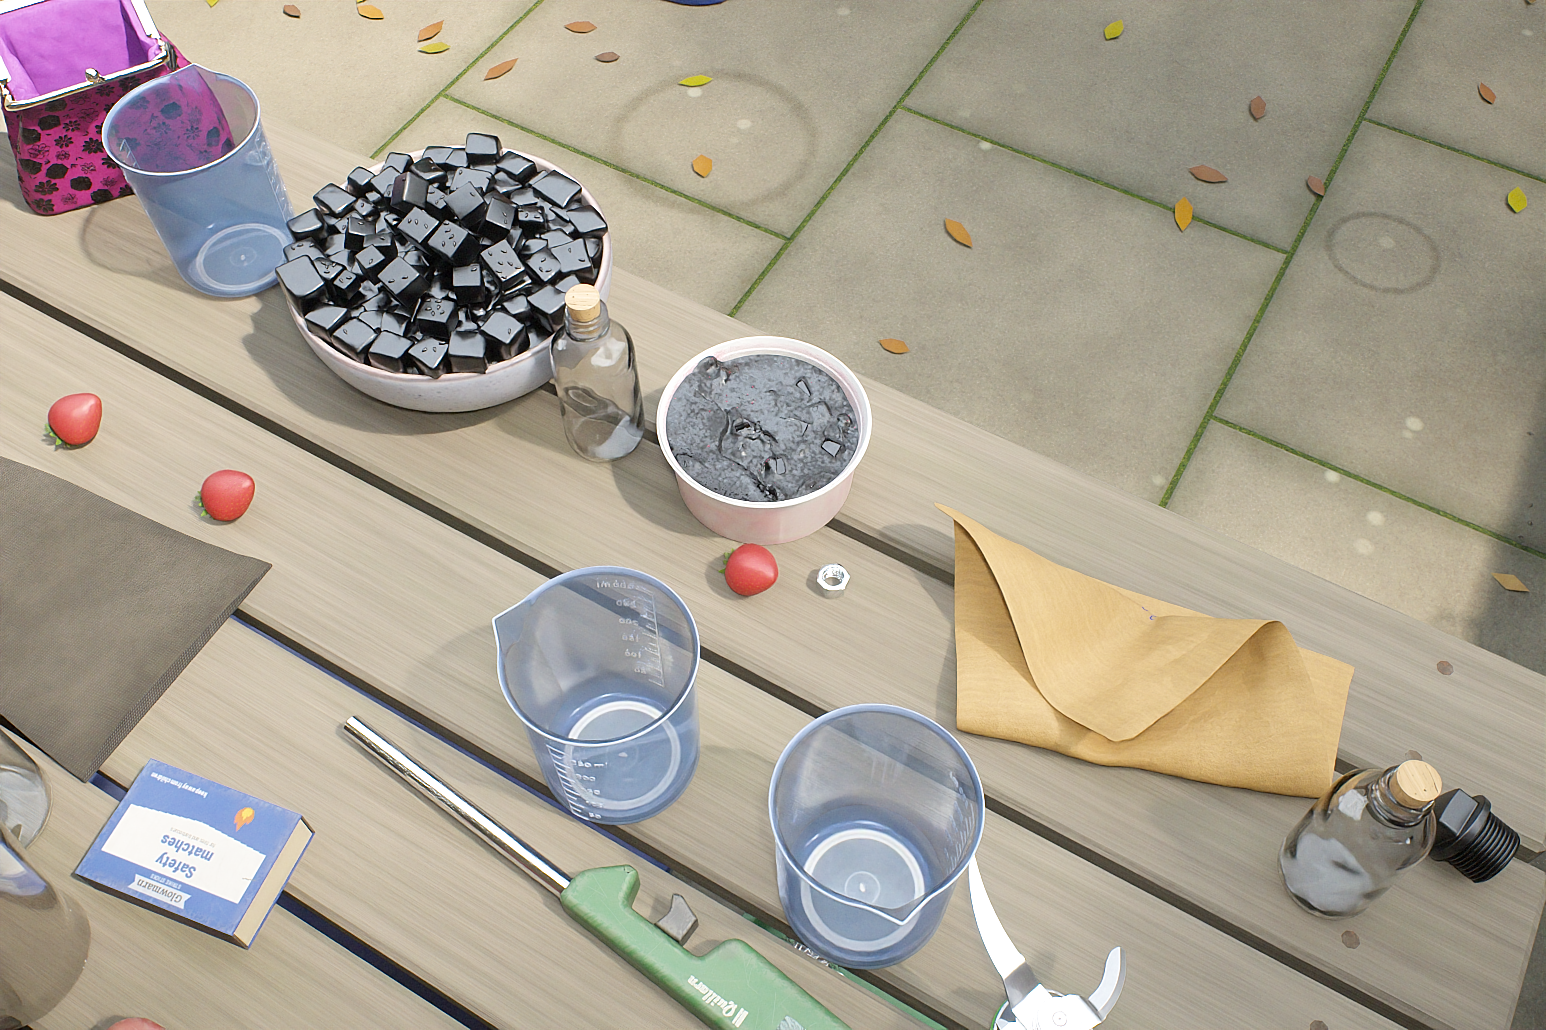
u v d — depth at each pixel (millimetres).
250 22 2012
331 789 583
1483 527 1527
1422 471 1567
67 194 761
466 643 622
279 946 547
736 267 1741
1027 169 1839
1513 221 1786
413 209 654
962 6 2030
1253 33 1996
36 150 726
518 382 651
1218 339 1675
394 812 578
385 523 658
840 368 655
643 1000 535
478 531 662
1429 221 1786
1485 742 595
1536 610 1466
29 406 697
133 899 545
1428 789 476
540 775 588
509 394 658
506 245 649
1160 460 1575
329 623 628
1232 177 1831
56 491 659
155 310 732
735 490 621
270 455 680
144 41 746
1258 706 576
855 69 1952
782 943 549
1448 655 618
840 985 538
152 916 554
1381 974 540
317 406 697
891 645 621
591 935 549
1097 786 584
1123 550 649
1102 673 594
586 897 538
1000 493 667
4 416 693
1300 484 1556
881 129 1887
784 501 611
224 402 712
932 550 649
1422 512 1535
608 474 673
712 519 643
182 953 545
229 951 546
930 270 1738
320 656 623
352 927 552
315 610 631
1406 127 1885
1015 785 584
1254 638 586
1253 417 1610
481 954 545
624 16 2018
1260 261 1746
